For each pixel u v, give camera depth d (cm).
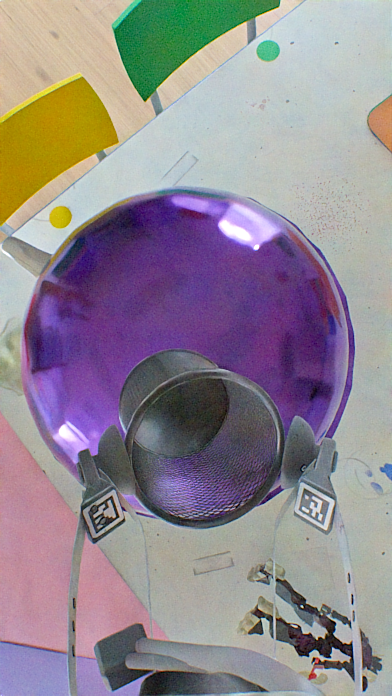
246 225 40.5
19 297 60.1
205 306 37.4
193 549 56.0
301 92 59.3
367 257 57.0
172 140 60.1
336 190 57.9
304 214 58.0
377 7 59.4
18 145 67.4
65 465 43.4
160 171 59.9
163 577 56.0
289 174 58.6
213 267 38.2
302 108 59.1
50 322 40.7
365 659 49.4
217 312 37.3
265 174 58.8
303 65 59.5
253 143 59.2
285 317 38.0
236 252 38.8
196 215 40.6
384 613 53.7
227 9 72.2
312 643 49.0
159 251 39.0
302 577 54.7
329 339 39.8
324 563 54.6
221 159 59.4
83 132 71.3
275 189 58.6
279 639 48.1
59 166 74.7
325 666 47.9
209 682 13.8
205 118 60.0
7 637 56.7
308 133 58.8
